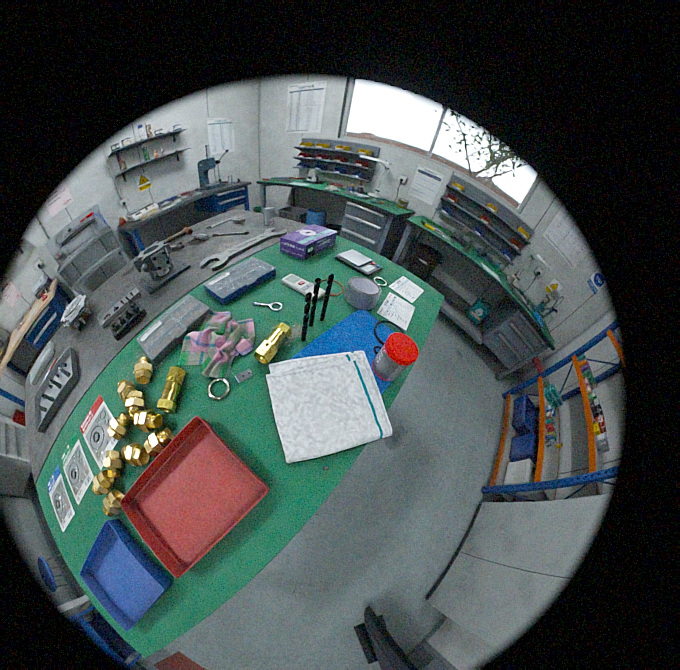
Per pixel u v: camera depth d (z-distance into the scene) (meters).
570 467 0.509
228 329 0.433
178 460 0.342
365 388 0.414
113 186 0.606
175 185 1.177
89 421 0.342
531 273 0.850
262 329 0.476
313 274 0.581
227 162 1.323
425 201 1.159
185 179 1.193
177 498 0.314
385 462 1.171
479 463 1.189
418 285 0.630
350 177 1.374
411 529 1.003
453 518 1.024
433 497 1.088
